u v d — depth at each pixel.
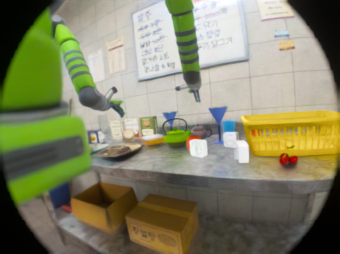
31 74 0.128
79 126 0.182
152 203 1.009
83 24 1.406
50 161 0.143
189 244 0.827
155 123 1.036
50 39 0.141
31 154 0.126
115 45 1.271
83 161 0.183
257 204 0.985
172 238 0.755
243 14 0.839
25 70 0.121
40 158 0.134
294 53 0.764
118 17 1.216
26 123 0.128
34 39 0.118
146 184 1.369
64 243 1.107
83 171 0.185
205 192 1.136
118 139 1.188
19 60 0.112
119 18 1.214
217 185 0.418
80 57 0.536
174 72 1.073
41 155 0.135
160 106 1.182
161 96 1.164
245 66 0.892
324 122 0.406
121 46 1.246
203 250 0.797
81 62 0.535
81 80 0.518
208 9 0.910
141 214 0.901
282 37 0.775
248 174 0.401
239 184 0.392
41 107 0.157
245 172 0.416
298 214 0.871
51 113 0.154
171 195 1.272
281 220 0.926
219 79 0.970
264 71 0.852
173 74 1.095
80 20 1.418
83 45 1.443
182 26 0.475
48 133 0.145
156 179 0.504
